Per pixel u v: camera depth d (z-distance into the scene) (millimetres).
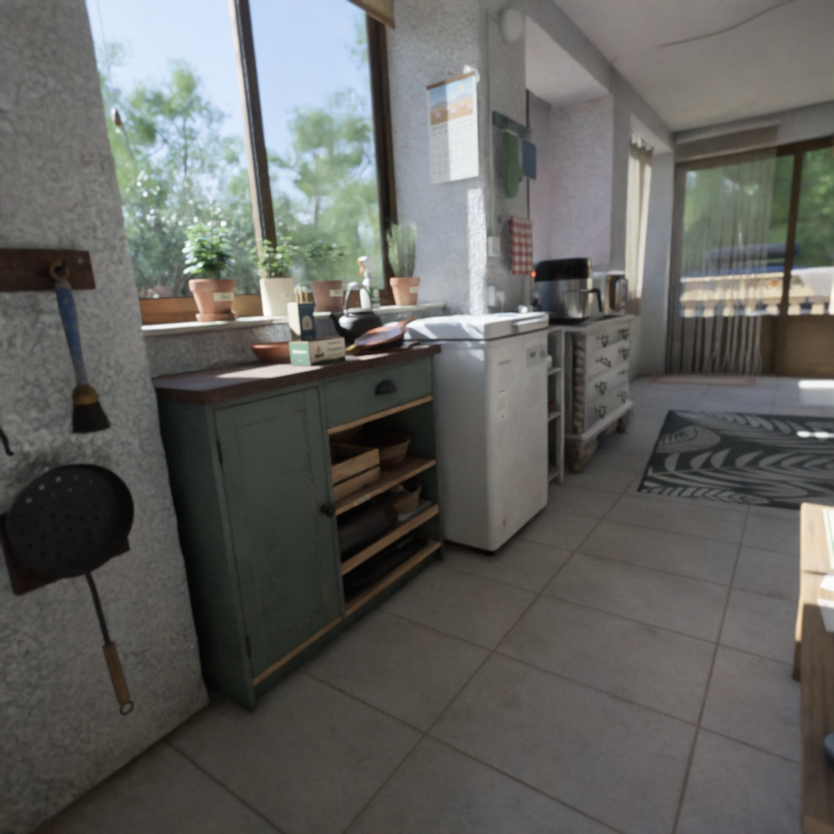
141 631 1172
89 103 1000
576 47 2925
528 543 2067
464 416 1873
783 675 1306
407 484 1957
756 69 3666
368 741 1186
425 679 1367
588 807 1005
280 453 1303
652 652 1416
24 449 962
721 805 994
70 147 980
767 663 1350
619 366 3216
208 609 1296
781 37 3193
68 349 1006
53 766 1047
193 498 1222
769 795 1007
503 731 1191
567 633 1514
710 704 1231
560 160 3803
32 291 951
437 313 2447
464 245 2340
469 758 1127
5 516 927
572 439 2743
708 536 2035
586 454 2743
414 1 2225
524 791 1045
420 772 1101
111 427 1083
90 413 977
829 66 3690
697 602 1623
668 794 1021
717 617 1545
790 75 3813
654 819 975
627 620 1557
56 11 945
